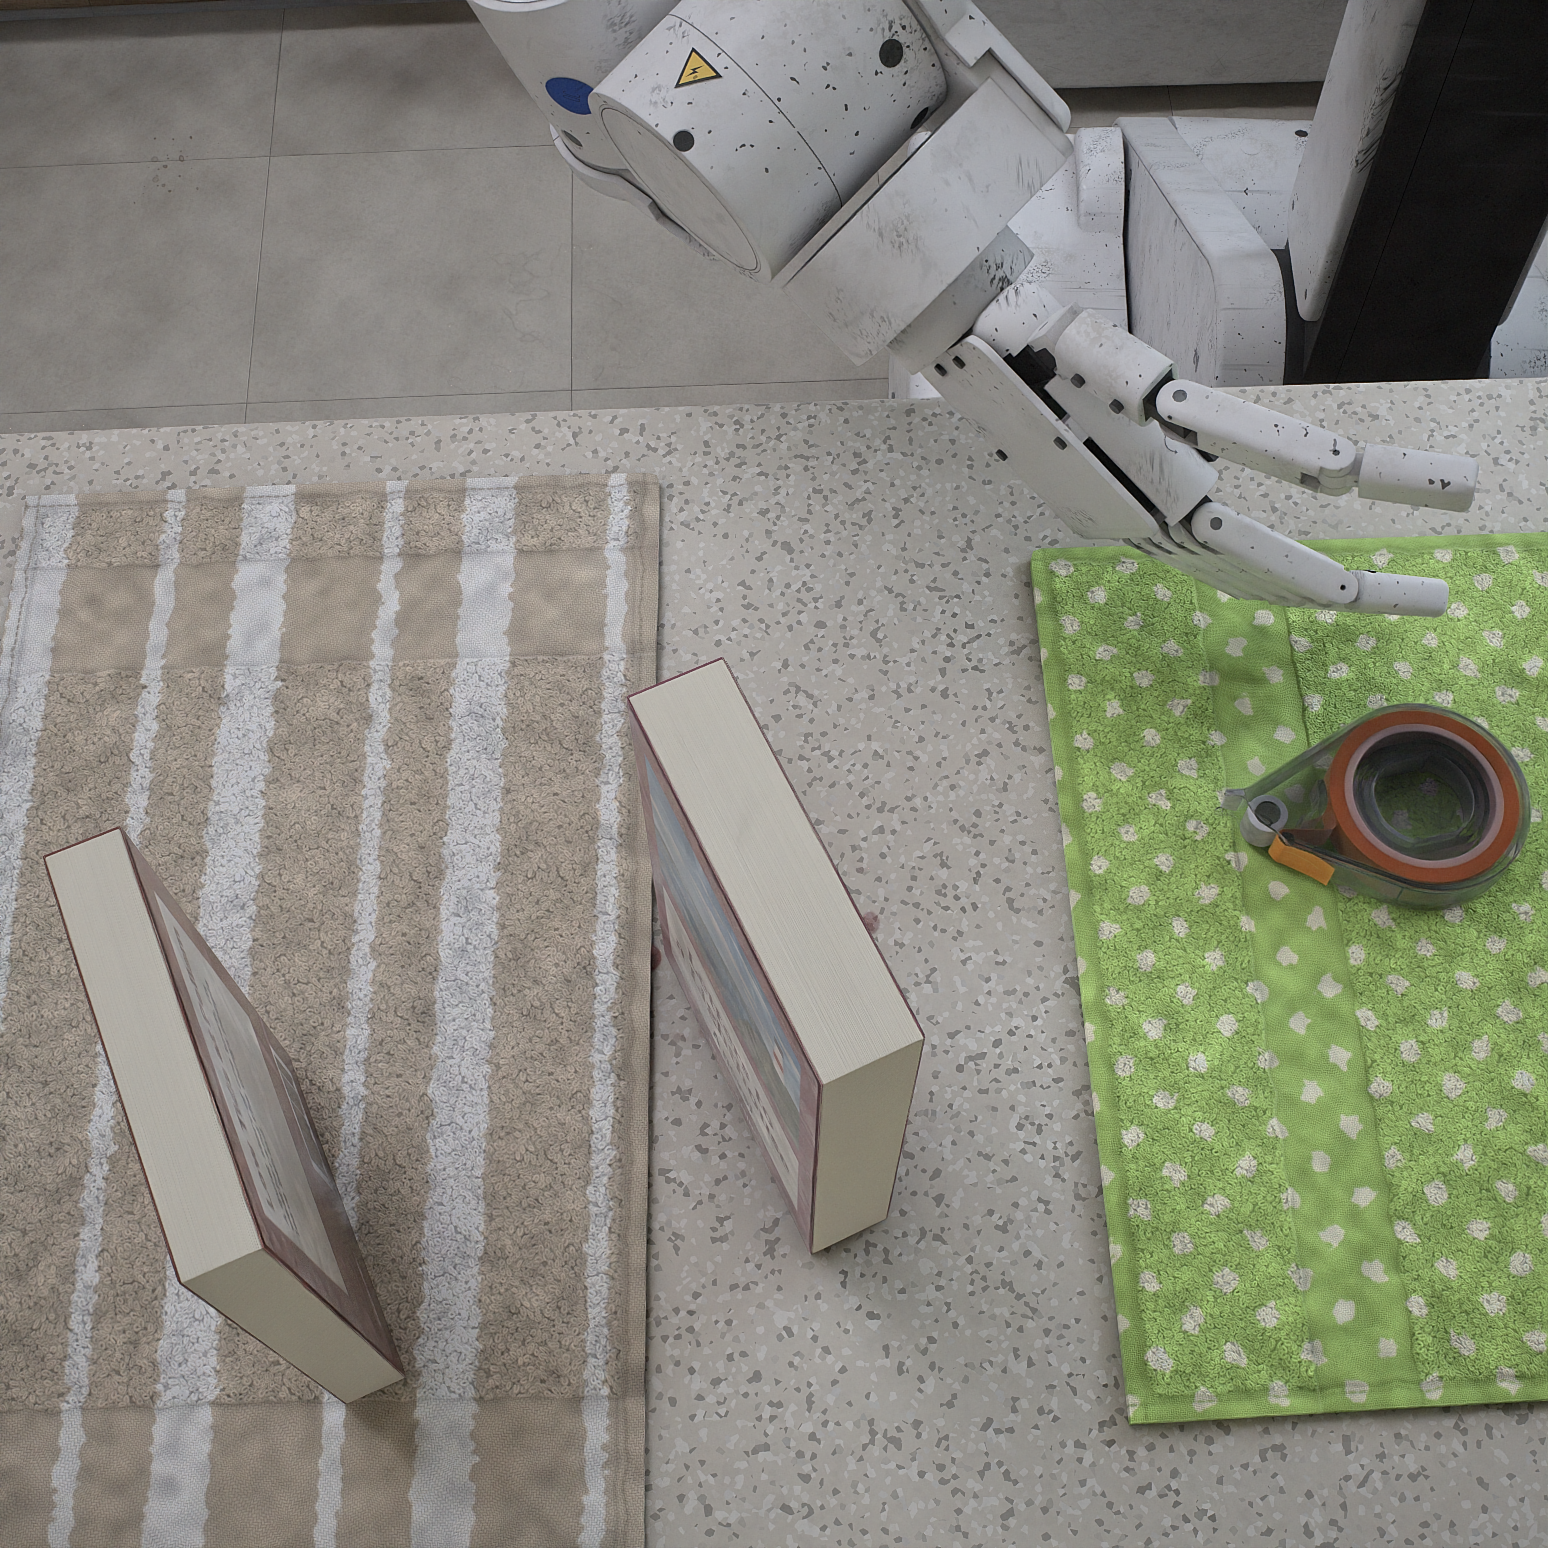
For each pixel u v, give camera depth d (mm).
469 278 1910
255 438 725
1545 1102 612
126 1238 594
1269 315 1117
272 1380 576
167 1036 438
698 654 686
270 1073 550
